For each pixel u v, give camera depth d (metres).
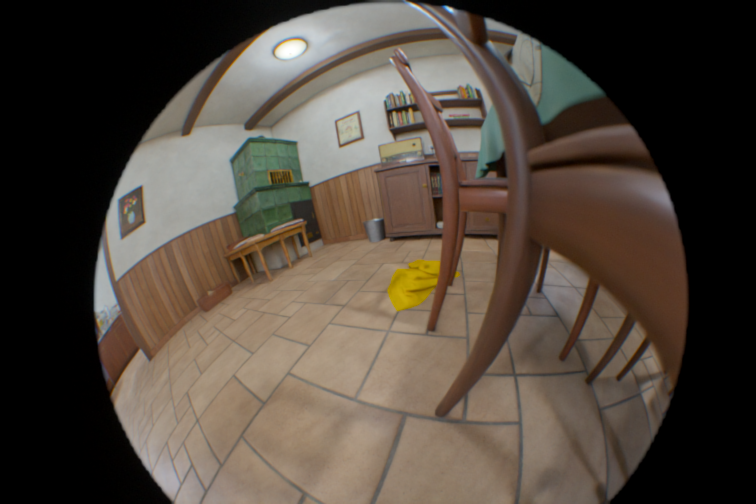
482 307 0.645
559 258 0.954
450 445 0.269
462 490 0.177
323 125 1.497
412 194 1.484
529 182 0.086
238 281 1.767
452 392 0.263
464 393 0.252
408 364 0.482
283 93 0.810
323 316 0.773
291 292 1.104
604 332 0.332
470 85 0.776
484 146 0.460
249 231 1.693
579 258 0.053
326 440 0.306
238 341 0.683
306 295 1.011
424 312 0.684
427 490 0.193
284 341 0.648
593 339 0.341
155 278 0.641
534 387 0.317
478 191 0.301
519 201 0.099
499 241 0.658
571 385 0.268
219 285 1.520
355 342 0.595
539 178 0.071
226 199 1.394
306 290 1.086
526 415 0.267
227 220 1.501
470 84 0.766
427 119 0.244
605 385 0.197
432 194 1.590
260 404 0.385
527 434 0.229
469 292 0.754
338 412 0.373
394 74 0.884
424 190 1.427
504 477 0.171
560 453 0.150
